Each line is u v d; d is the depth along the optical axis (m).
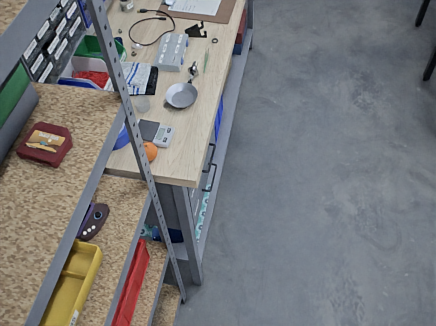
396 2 3.209
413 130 2.465
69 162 0.842
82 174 0.823
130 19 1.695
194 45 1.581
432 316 1.845
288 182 2.289
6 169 0.839
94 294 1.034
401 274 1.961
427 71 2.634
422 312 1.856
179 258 1.871
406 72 2.754
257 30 3.080
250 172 2.338
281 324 1.852
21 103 0.882
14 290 0.690
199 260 1.813
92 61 1.455
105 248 1.105
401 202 2.186
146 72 1.454
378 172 2.302
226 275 1.994
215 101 1.404
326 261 2.014
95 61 1.452
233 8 1.704
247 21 2.784
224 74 1.492
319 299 1.909
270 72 2.810
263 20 3.148
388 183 2.258
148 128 1.318
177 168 1.248
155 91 1.437
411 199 2.194
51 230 0.753
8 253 0.730
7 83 0.831
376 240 2.067
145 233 1.950
